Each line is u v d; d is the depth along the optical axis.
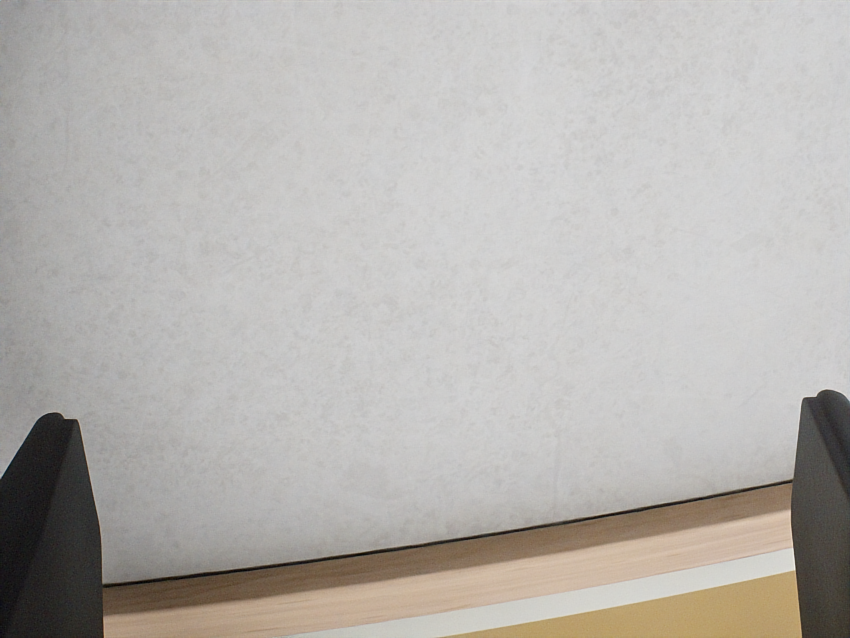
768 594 0.613
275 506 0.532
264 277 0.496
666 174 0.529
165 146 0.467
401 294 0.515
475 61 0.490
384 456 0.538
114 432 0.500
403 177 0.498
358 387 0.524
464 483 0.554
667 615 0.600
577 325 0.542
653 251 0.540
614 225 0.531
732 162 0.536
